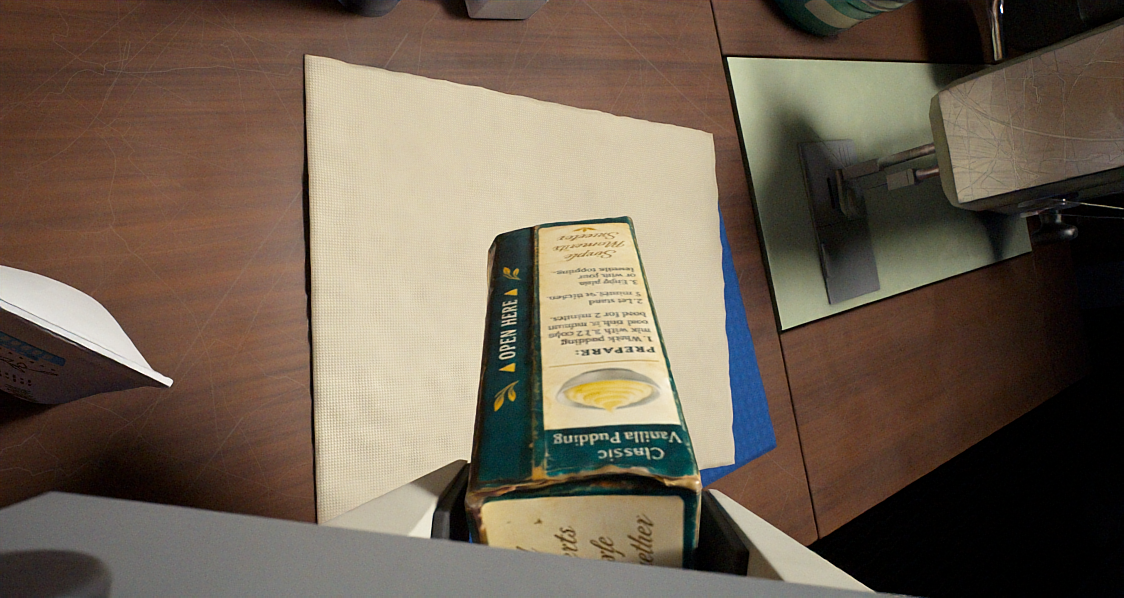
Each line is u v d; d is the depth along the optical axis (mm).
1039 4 511
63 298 142
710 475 399
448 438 310
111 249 249
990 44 641
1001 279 615
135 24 259
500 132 340
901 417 512
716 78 431
